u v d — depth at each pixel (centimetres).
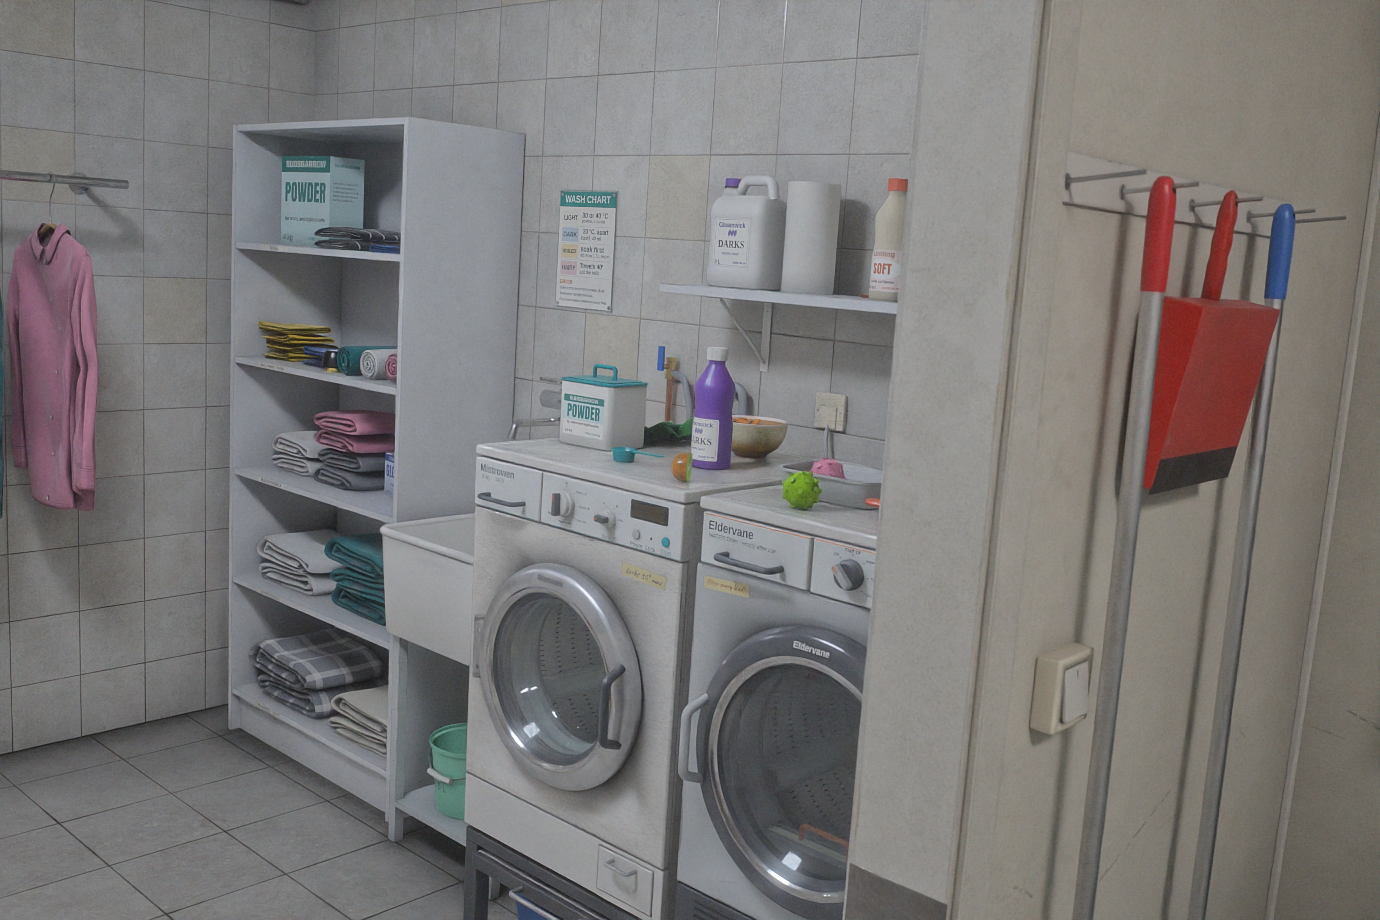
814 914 209.5
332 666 385.3
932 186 127.5
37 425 346.4
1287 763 216.8
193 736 396.4
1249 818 206.0
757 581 218.3
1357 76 189.7
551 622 281.7
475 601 271.6
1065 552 140.4
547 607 263.2
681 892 236.4
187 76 382.6
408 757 348.1
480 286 341.9
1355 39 186.6
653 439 281.3
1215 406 149.8
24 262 346.2
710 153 301.8
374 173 392.1
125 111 370.8
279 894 305.3
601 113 325.4
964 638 128.8
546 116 339.4
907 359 131.0
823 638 205.2
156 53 374.7
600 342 331.7
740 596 221.1
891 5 265.5
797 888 211.6
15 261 347.5
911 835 134.9
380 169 389.8
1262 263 171.8
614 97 321.9
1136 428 135.6
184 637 409.6
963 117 124.6
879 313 273.2
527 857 268.8
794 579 212.2
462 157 331.2
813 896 209.1
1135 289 143.4
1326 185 186.5
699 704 220.9
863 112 272.2
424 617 314.2
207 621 414.7
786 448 292.9
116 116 369.1
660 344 317.3
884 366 273.3
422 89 374.9
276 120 405.8
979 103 123.3
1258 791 207.3
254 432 394.1
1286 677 208.9
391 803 335.2
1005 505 126.1
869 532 203.3
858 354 277.6
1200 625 175.3
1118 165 134.4
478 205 337.3
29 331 343.6
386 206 389.1
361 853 328.5
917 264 129.4
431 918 299.2
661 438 282.5
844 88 275.0
